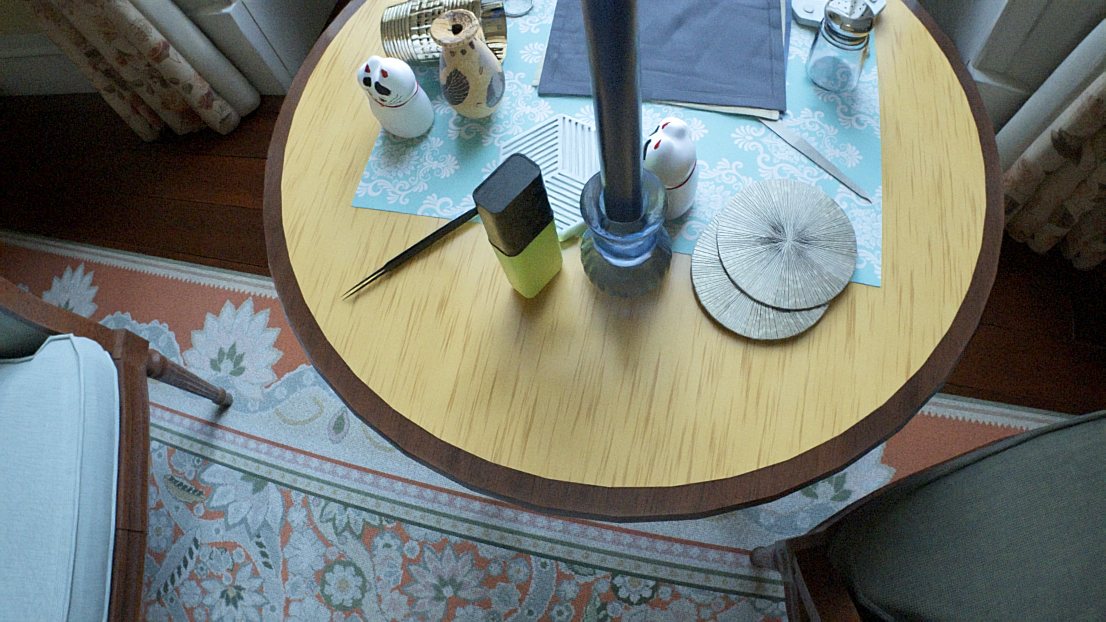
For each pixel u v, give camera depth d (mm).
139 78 1168
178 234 1278
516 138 507
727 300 446
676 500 410
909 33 523
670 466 417
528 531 985
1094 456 525
